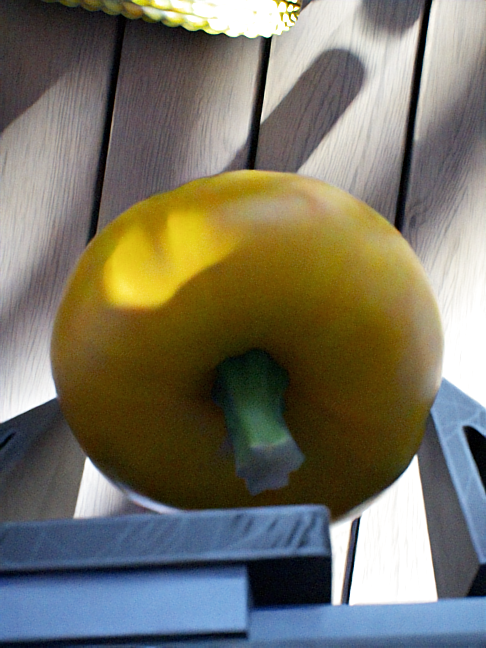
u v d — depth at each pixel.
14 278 0.335
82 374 0.099
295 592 0.082
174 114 0.329
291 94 0.324
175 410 0.107
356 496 0.109
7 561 0.077
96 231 0.346
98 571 0.077
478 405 0.119
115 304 0.096
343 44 0.322
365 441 0.104
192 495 0.110
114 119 0.332
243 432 0.094
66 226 0.333
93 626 0.072
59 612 0.074
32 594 0.076
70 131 0.334
